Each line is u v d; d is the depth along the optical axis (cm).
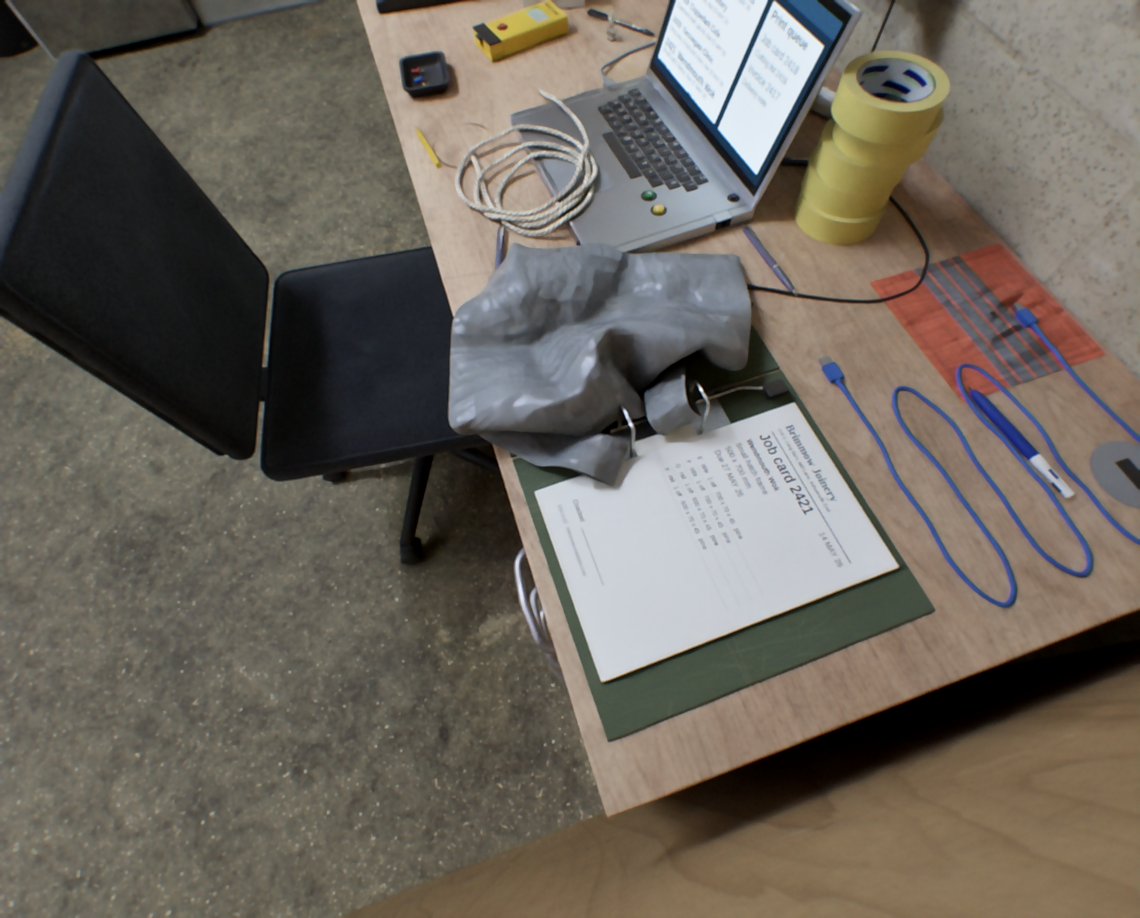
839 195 69.9
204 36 244.9
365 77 225.7
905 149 63.5
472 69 96.8
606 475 58.6
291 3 251.4
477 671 122.7
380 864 107.7
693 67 80.4
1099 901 20.1
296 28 244.6
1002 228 74.0
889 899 26.5
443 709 119.5
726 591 54.2
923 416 62.8
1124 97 57.4
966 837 30.3
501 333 65.8
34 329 65.3
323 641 127.0
